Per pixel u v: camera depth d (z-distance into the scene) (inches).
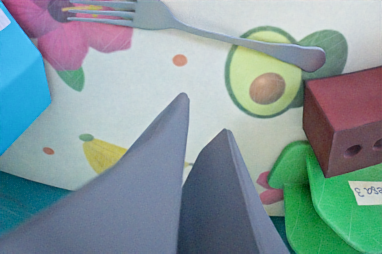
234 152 2.68
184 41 6.56
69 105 6.93
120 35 6.25
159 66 6.77
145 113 7.39
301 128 8.56
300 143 8.62
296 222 8.06
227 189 2.28
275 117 8.15
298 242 7.41
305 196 9.11
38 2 5.61
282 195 10.27
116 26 6.14
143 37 6.36
